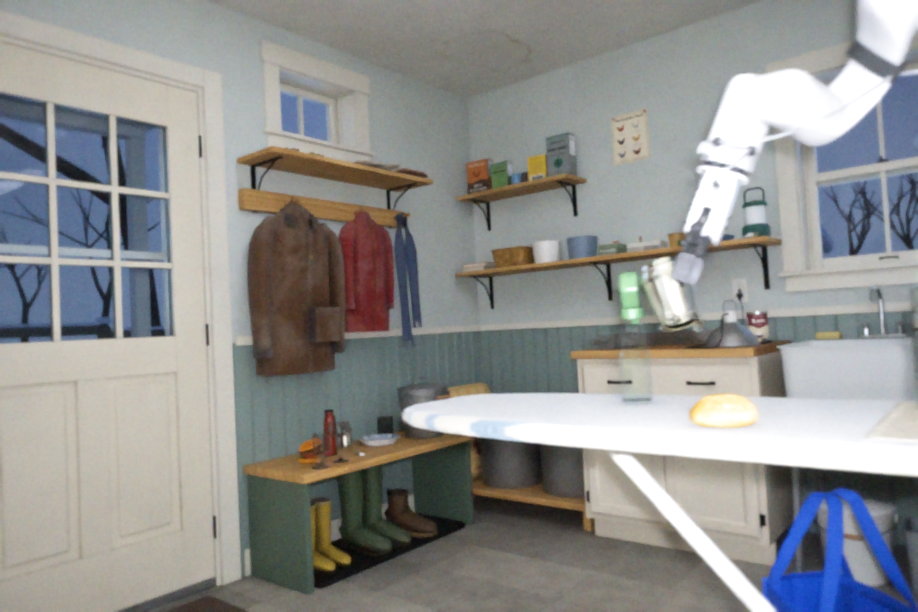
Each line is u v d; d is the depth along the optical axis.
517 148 3.935
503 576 2.617
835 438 0.690
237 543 2.732
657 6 3.067
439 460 3.438
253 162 2.863
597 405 1.057
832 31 2.881
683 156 3.301
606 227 3.570
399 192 3.643
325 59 3.290
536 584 2.519
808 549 2.738
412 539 3.125
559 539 3.027
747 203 2.954
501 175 3.844
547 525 3.245
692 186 3.273
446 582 2.585
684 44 3.295
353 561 2.866
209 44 2.798
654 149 3.396
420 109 3.823
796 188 2.960
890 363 2.263
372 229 3.264
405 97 3.730
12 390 2.176
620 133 3.514
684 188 3.298
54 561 2.239
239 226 2.854
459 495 3.354
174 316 2.610
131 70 2.533
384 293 3.292
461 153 4.096
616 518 2.914
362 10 2.960
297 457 2.909
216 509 2.688
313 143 3.180
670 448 0.781
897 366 2.251
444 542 3.069
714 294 3.207
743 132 0.932
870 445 0.656
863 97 0.891
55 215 2.302
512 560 2.789
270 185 2.991
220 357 2.726
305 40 3.200
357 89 3.418
